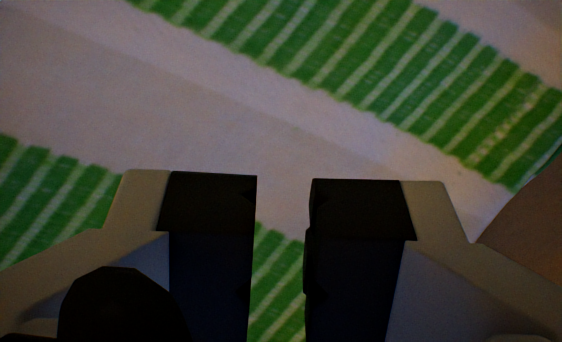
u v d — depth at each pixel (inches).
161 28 5.36
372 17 5.75
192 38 5.46
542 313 2.74
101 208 6.08
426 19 5.86
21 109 5.48
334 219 3.36
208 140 6.04
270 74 5.79
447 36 5.99
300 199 6.57
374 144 6.40
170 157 6.05
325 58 5.84
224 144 6.10
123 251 3.00
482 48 6.15
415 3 5.79
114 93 5.60
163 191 3.49
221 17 5.43
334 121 6.16
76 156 5.81
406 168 6.57
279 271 6.82
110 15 5.20
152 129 5.86
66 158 5.79
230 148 6.14
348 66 5.91
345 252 3.27
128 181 3.56
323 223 3.32
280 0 5.48
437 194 3.60
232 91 5.79
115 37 5.31
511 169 6.53
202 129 5.96
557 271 8.65
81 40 5.25
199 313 3.44
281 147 6.25
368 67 5.96
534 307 2.78
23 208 5.84
